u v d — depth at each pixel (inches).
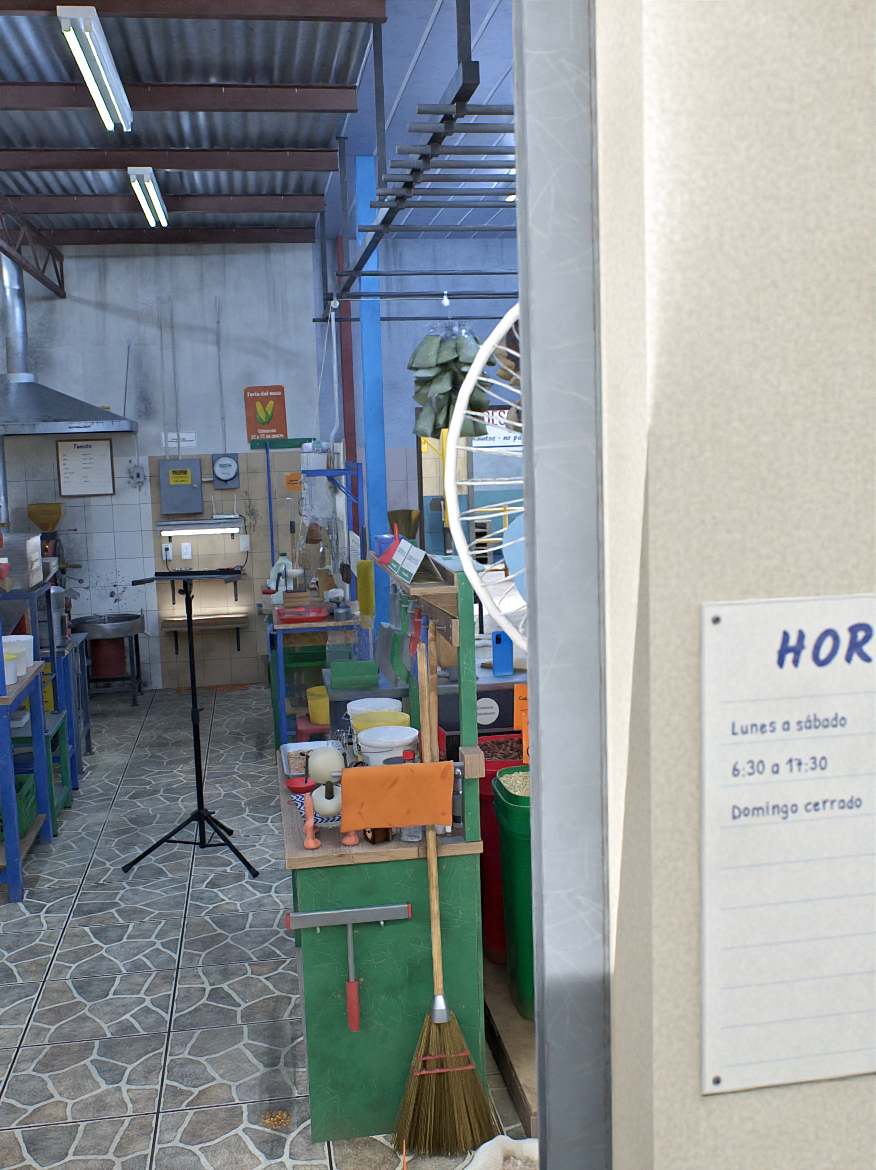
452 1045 115.01
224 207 276.28
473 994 119.45
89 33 146.34
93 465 335.75
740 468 26.06
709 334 25.60
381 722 141.19
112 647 325.26
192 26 163.98
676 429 25.73
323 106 195.03
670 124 24.94
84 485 335.99
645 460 25.87
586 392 28.69
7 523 317.01
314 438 344.82
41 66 178.66
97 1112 125.21
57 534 337.08
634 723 27.57
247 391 340.87
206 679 348.63
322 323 342.32
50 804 215.01
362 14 153.37
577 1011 30.53
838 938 27.70
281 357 341.42
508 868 132.67
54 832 215.70
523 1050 126.07
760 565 26.40
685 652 26.35
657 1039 27.35
